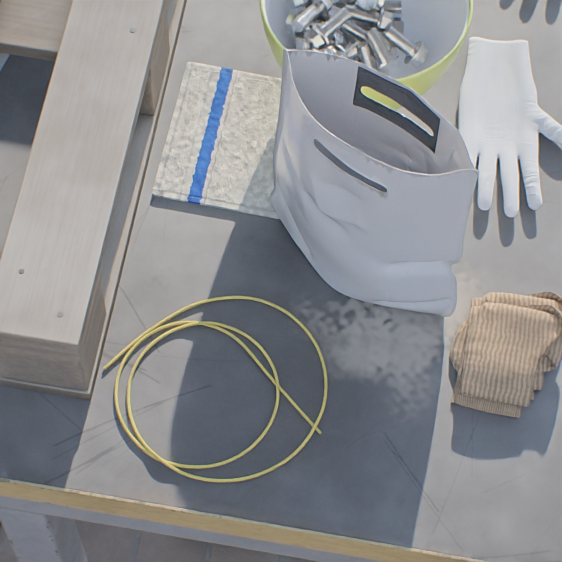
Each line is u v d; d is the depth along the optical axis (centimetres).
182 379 166.8
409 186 142.4
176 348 168.4
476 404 165.6
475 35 187.6
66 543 187.6
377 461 162.9
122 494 160.8
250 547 168.4
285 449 163.4
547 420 165.4
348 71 148.0
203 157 178.8
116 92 165.9
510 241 175.0
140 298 171.0
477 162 179.6
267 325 169.8
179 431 164.1
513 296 169.8
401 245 154.5
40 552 184.7
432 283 161.9
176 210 176.1
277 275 172.6
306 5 176.3
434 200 144.8
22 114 181.5
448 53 175.3
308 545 162.8
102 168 161.6
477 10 189.3
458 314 170.7
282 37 178.8
